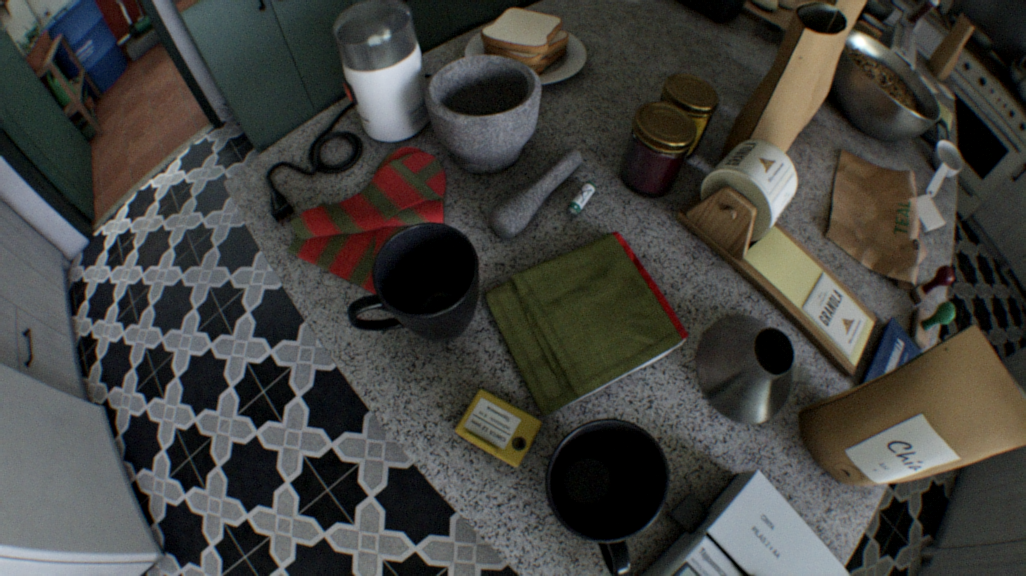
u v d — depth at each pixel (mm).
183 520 1036
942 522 896
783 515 281
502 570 1029
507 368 397
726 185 390
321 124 561
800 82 349
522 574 310
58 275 1334
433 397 385
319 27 1477
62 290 1321
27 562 385
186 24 1041
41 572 434
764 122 406
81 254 1559
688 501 313
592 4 716
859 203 483
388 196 476
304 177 513
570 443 303
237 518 1064
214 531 1033
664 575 270
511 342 403
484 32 556
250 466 1149
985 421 163
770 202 362
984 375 159
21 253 1059
